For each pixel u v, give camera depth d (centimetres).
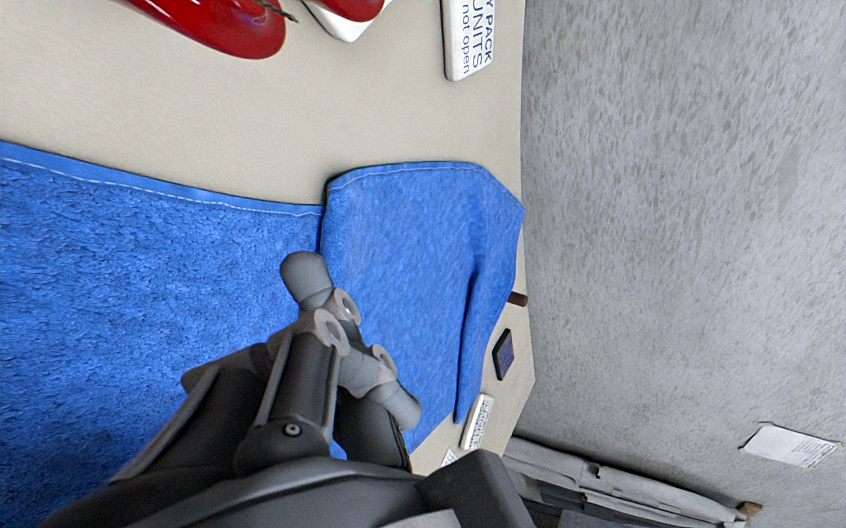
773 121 58.8
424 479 8.8
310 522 5.9
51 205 16.1
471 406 73.4
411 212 38.7
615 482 160.9
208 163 19.2
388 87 28.7
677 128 61.0
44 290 16.5
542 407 139.9
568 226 78.0
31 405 17.2
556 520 270.6
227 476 6.3
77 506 5.4
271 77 20.5
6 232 15.7
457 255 52.1
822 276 81.9
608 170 67.8
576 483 171.7
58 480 18.3
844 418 123.2
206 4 12.6
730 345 102.2
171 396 20.2
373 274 35.8
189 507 5.3
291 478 5.9
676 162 65.8
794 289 85.5
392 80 28.8
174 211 18.4
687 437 144.4
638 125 61.0
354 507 6.7
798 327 94.4
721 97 56.6
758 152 63.1
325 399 7.8
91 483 19.0
